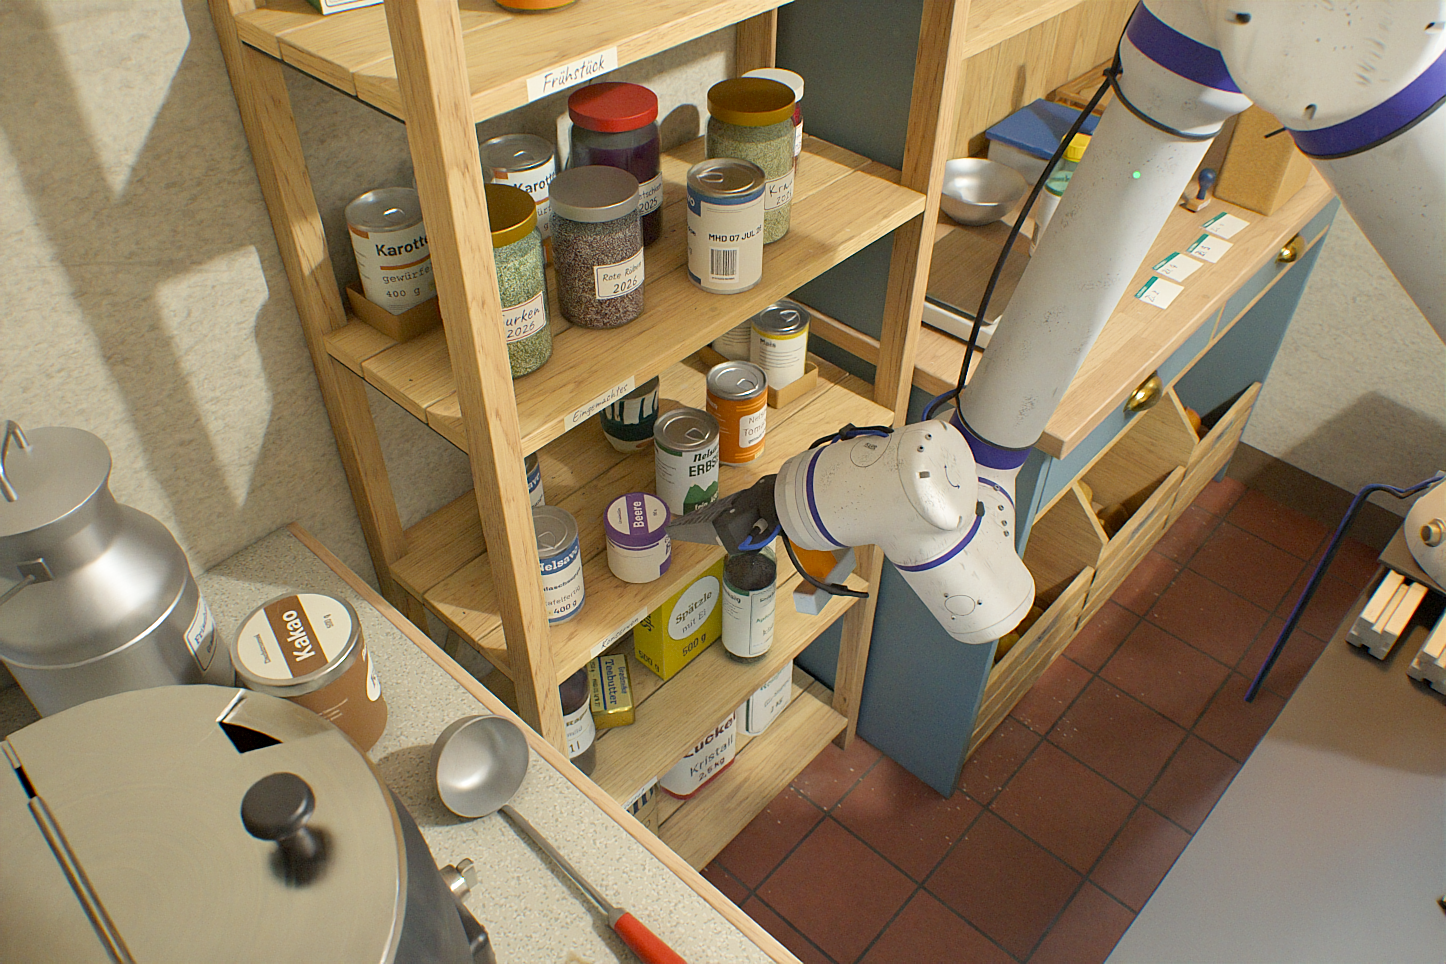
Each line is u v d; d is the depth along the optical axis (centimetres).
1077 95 196.0
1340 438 235.1
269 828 54.4
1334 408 232.7
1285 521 248.5
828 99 134.1
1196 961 87.4
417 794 92.7
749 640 153.8
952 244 158.2
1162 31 78.4
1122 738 204.8
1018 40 183.6
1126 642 221.9
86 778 59.9
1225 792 98.9
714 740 177.8
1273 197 174.5
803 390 149.5
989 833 190.1
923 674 180.9
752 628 152.1
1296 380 235.4
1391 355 218.7
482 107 73.4
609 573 125.2
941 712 182.9
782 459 140.1
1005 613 103.0
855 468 97.6
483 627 119.1
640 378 101.2
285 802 55.3
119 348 93.3
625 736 149.3
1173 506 227.7
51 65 79.0
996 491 107.3
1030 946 175.3
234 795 59.4
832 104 134.0
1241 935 89.0
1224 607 229.1
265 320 103.0
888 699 191.7
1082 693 212.4
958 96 177.4
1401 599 111.2
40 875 55.7
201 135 90.0
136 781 59.8
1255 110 169.7
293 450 112.7
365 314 104.2
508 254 92.2
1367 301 216.7
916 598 172.0
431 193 76.1
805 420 145.9
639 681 156.2
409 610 131.9
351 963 52.7
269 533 115.4
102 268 89.0
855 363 154.6
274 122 89.9
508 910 85.3
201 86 88.0
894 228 123.8
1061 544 198.5
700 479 128.2
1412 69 60.9
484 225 78.2
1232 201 179.4
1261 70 62.5
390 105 74.1
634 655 159.6
